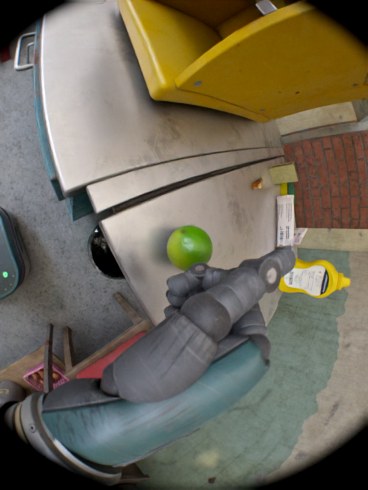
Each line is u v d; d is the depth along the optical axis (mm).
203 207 196
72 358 496
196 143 187
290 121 973
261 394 476
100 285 876
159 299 160
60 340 681
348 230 979
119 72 113
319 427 196
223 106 179
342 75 72
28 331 557
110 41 94
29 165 575
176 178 170
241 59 80
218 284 72
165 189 181
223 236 223
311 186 1107
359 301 606
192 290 103
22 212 579
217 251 215
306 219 1264
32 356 421
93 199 118
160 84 110
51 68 67
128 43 109
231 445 283
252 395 488
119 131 126
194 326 52
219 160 216
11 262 407
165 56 104
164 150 158
